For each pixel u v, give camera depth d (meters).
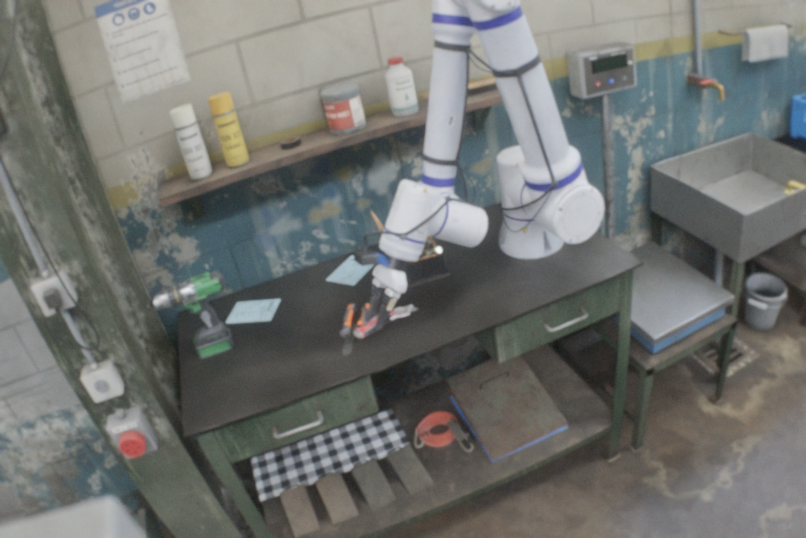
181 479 1.567
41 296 1.157
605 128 1.928
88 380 1.286
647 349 1.853
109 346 1.316
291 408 1.391
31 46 1.304
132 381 1.378
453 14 1.269
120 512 0.475
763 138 2.253
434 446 1.982
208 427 1.315
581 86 1.797
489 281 1.621
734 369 2.193
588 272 1.562
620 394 1.816
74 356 1.293
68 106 1.419
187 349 1.611
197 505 1.631
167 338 1.839
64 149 1.467
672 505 1.744
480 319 1.483
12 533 0.441
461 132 1.408
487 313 1.498
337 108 1.578
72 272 1.206
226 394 1.410
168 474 1.544
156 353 1.848
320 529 1.755
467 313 1.515
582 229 1.449
